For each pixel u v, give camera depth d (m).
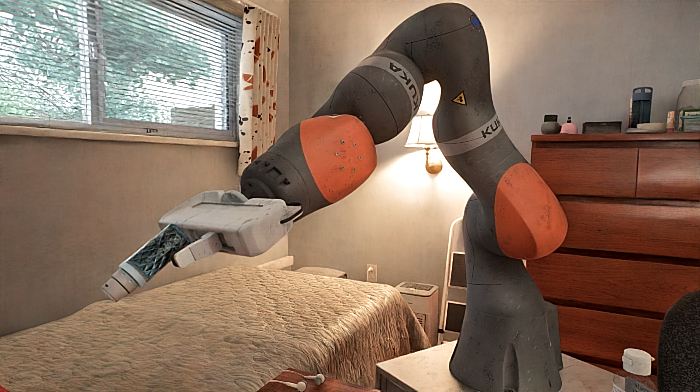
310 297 1.964
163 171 2.193
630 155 1.852
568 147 1.969
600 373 1.062
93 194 1.882
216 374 1.257
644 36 2.229
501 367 0.948
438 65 0.853
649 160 1.826
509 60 2.496
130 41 1.978
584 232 1.940
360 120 0.679
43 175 1.705
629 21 2.251
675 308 0.873
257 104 2.611
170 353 1.388
